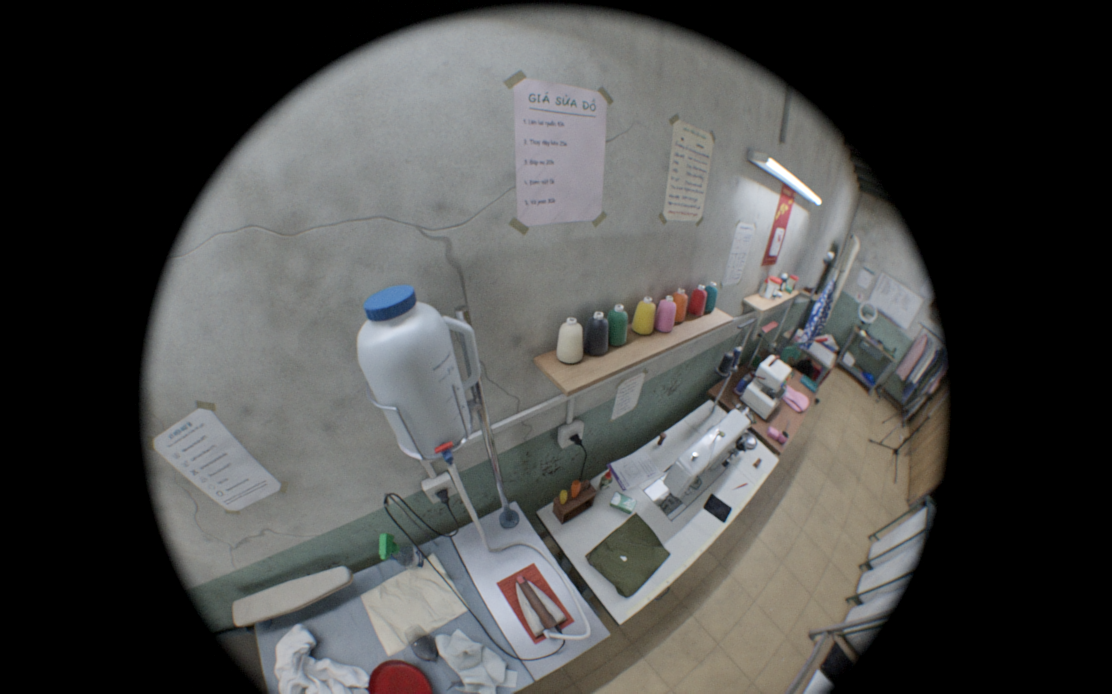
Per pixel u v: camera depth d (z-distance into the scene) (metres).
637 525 1.065
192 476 0.331
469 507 0.587
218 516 0.415
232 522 0.452
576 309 0.715
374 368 0.342
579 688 1.090
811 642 1.002
